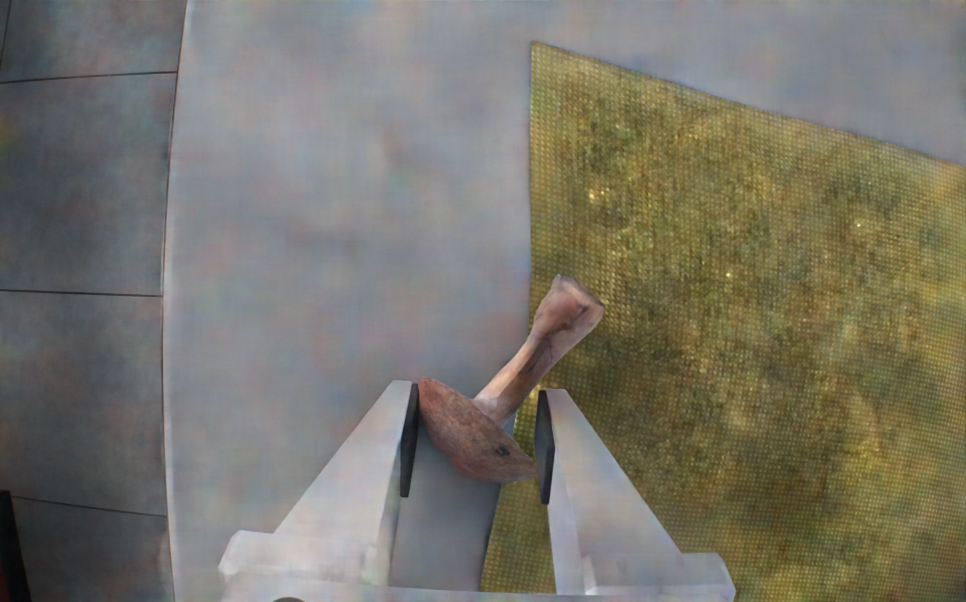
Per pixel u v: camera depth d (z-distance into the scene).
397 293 0.218
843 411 0.229
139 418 1.097
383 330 0.218
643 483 0.224
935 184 0.229
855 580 0.231
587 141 0.220
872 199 0.227
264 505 0.217
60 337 1.083
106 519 1.095
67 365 1.085
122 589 1.100
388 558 0.159
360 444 0.171
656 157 0.221
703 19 0.223
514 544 0.221
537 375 0.204
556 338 0.202
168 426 0.215
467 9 0.217
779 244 0.225
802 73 0.226
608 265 0.221
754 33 0.224
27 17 1.061
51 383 1.083
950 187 0.229
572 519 0.147
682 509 0.225
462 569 0.222
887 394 0.230
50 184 1.075
